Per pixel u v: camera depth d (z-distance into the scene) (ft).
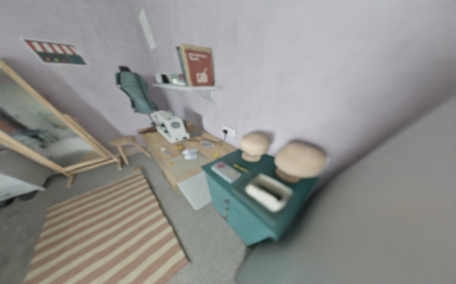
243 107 2.235
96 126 4.842
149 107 4.352
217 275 2.341
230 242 2.816
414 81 0.862
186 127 4.302
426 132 0.693
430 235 0.332
